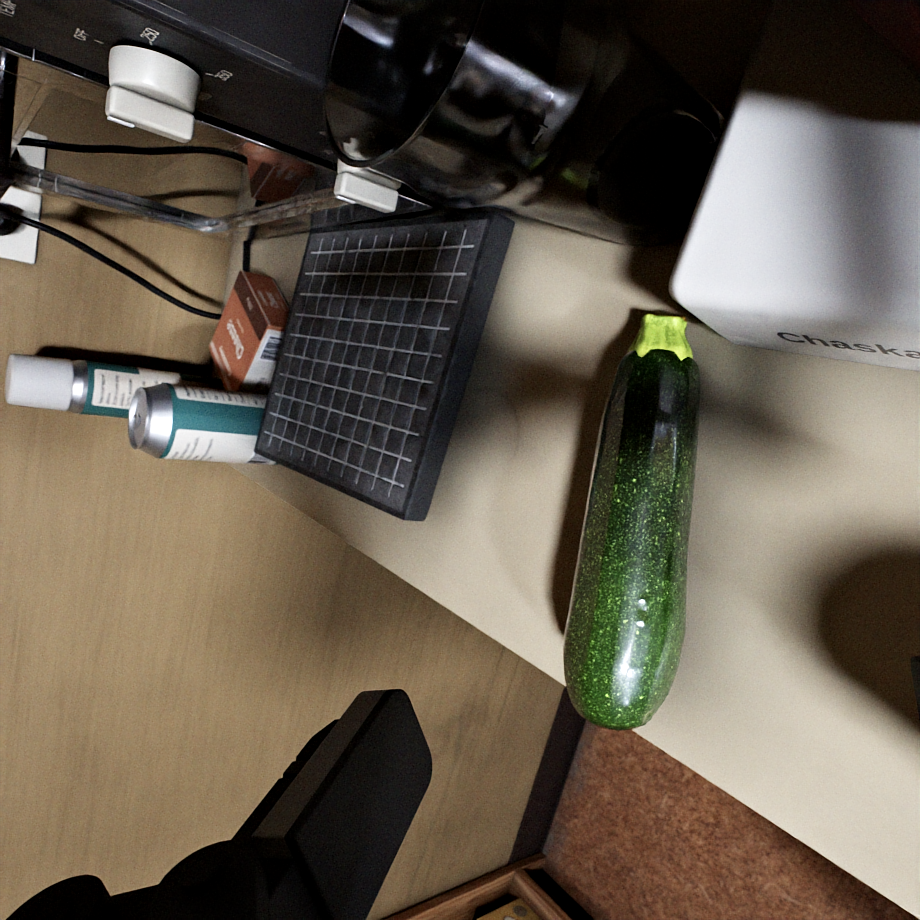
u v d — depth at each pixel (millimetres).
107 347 671
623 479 251
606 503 254
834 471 231
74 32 222
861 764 220
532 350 349
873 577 220
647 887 1299
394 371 399
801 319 189
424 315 385
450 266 373
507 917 1363
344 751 98
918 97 163
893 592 215
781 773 240
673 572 248
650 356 256
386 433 399
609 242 313
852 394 228
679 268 213
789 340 212
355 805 96
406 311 398
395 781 107
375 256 428
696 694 267
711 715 262
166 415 481
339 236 463
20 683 729
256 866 78
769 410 250
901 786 211
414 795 112
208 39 213
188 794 906
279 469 585
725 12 273
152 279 674
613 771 1374
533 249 352
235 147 314
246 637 878
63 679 755
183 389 499
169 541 774
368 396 418
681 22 289
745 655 252
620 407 257
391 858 101
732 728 255
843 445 229
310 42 229
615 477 253
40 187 499
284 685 941
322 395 456
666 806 1276
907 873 208
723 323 221
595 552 255
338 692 1004
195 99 241
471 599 377
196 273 697
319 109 254
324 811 89
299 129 280
